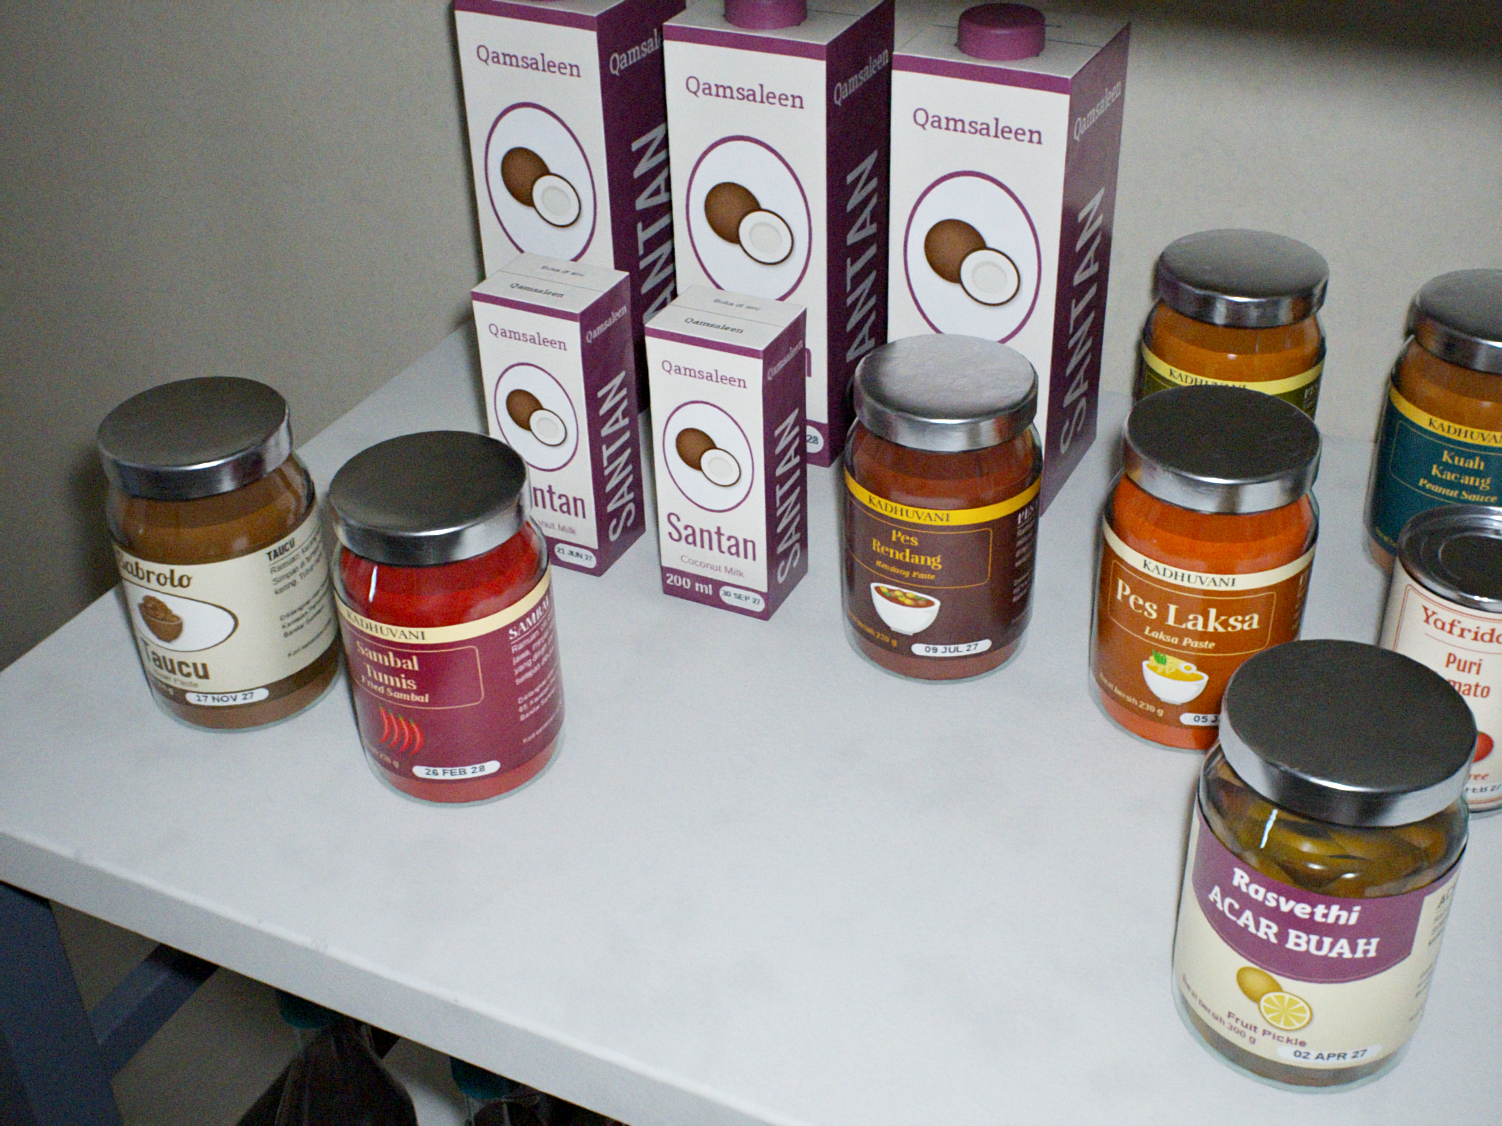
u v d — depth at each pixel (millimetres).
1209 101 771
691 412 670
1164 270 702
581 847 605
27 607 1357
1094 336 771
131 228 1100
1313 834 474
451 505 572
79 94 1061
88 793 633
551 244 803
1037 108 671
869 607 662
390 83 957
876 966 558
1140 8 764
